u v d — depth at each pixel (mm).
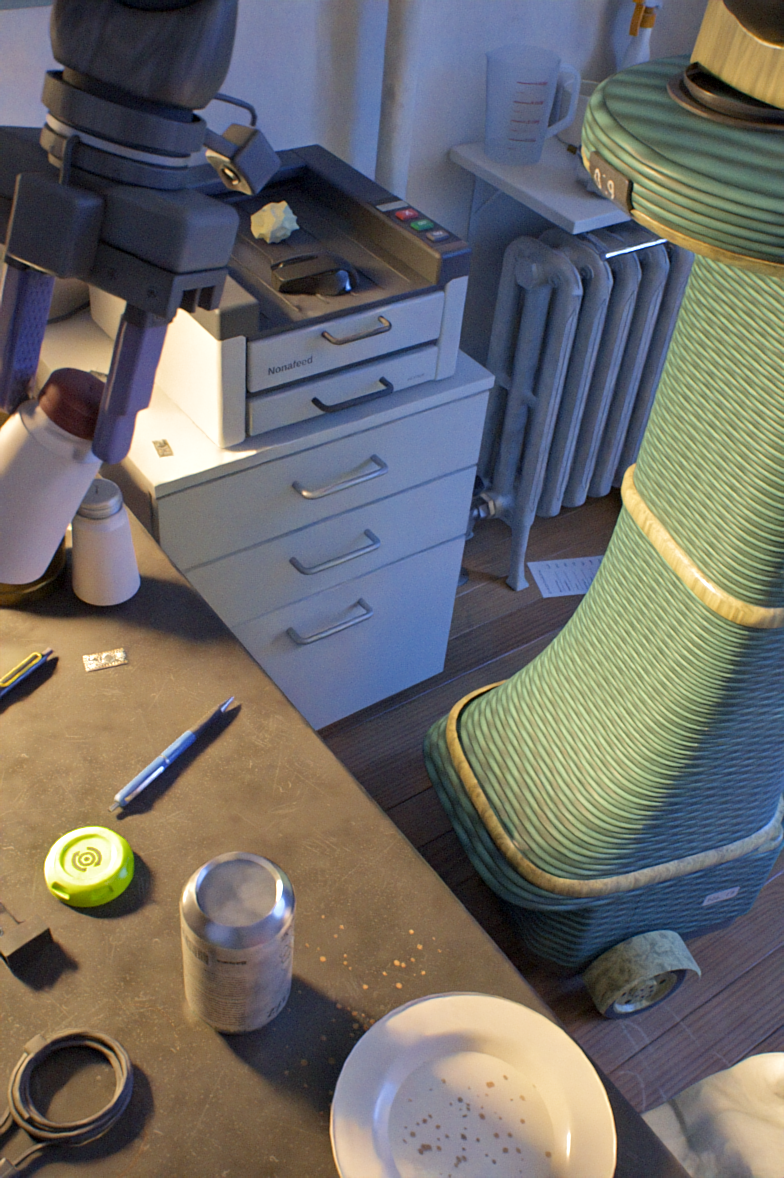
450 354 1526
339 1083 710
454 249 1424
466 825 1479
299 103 1638
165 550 1410
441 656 1933
